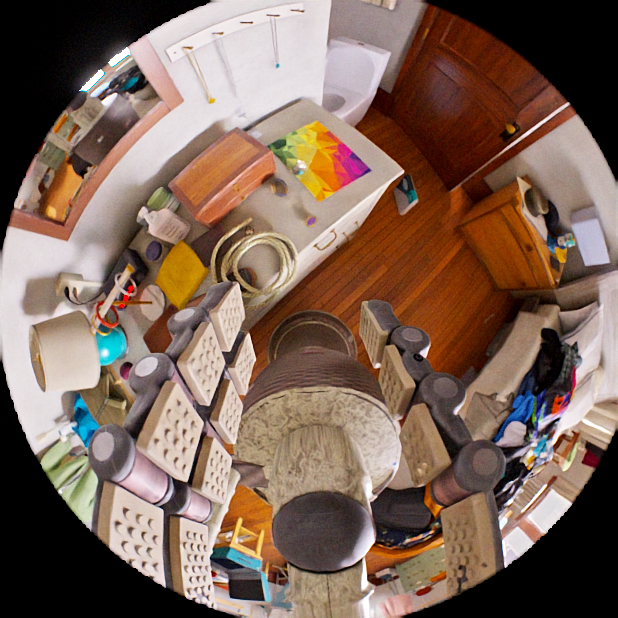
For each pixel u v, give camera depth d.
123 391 0.625
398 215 1.470
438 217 1.484
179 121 0.366
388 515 0.765
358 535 0.138
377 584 1.328
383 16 0.396
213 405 0.066
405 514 0.740
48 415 0.387
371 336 0.087
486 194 1.306
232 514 1.442
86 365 0.324
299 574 0.105
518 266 1.086
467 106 0.736
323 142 0.584
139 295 0.568
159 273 0.565
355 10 0.412
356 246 1.460
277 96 0.521
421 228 1.478
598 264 0.545
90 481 0.528
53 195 0.162
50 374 0.191
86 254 0.410
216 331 0.075
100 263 0.501
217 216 0.543
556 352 0.763
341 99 1.085
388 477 0.366
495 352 1.290
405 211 1.402
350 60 0.750
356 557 0.118
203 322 0.065
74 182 0.208
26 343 0.214
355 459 0.273
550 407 0.701
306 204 0.588
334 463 0.262
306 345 1.041
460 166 1.178
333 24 0.645
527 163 0.747
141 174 0.416
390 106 1.307
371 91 1.006
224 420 0.064
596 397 0.664
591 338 0.599
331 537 0.132
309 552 0.118
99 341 0.430
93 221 0.364
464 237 1.430
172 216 0.463
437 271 1.487
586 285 0.661
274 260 0.587
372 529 0.154
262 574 0.797
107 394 0.563
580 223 0.529
